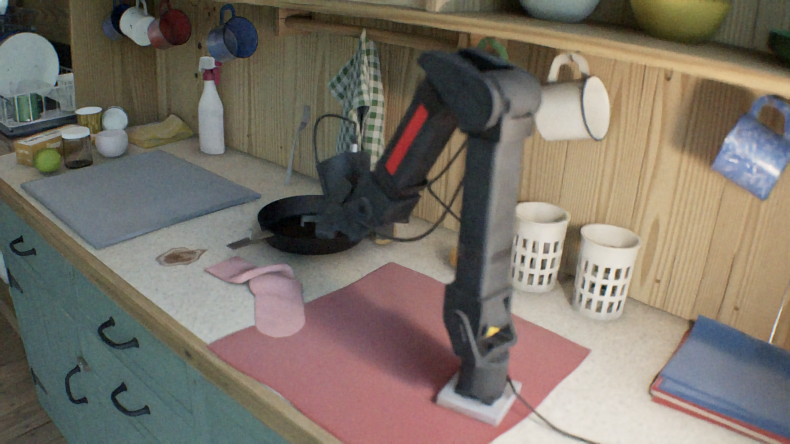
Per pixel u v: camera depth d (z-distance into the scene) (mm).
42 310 1540
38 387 1856
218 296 1022
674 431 762
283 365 864
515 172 704
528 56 1089
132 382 1200
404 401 807
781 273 889
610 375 873
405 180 798
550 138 907
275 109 1587
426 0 916
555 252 1064
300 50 1473
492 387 776
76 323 1353
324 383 833
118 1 1761
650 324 1002
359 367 870
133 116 1921
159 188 1436
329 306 1013
